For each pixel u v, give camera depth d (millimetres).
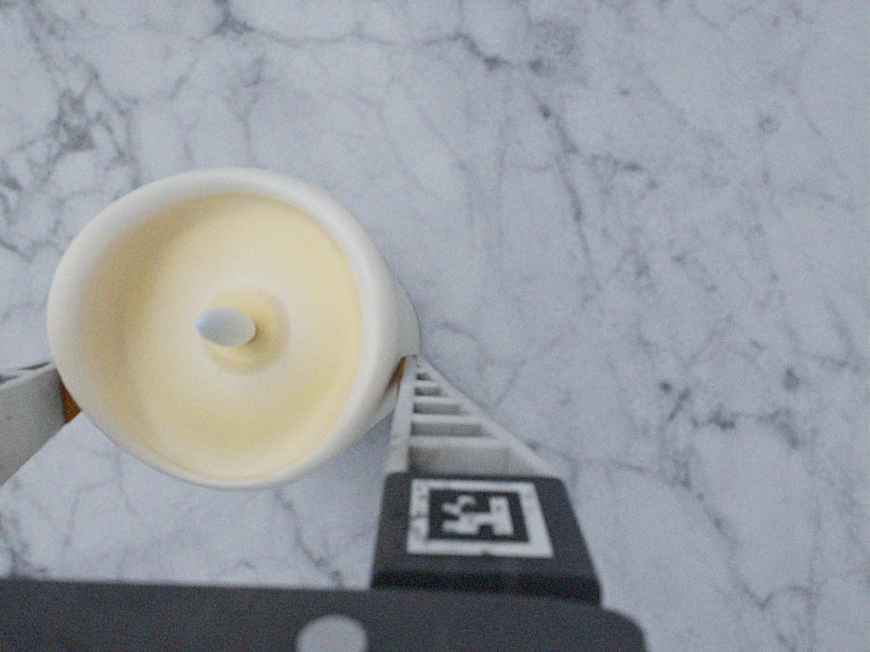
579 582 73
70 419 151
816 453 257
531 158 266
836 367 259
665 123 266
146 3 273
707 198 264
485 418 119
